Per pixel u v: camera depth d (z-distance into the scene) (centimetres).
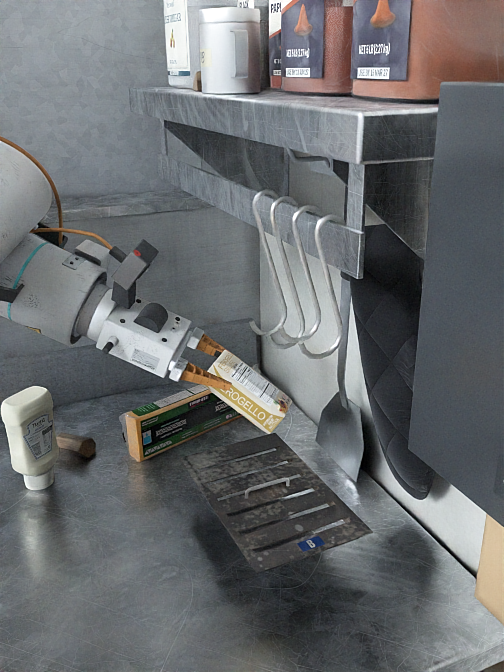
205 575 79.3
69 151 118.2
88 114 117.3
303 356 117.5
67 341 72.7
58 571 80.4
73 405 119.7
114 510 91.2
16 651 69.5
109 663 67.9
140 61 117.7
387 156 48.3
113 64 116.1
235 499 83.9
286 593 76.4
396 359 77.6
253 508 91.1
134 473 99.4
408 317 75.8
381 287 77.8
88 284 70.9
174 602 75.4
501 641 70.2
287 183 111.1
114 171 122.6
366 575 78.9
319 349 111.2
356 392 101.9
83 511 91.1
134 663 67.8
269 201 69.8
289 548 75.2
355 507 91.0
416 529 86.5
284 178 111.8
